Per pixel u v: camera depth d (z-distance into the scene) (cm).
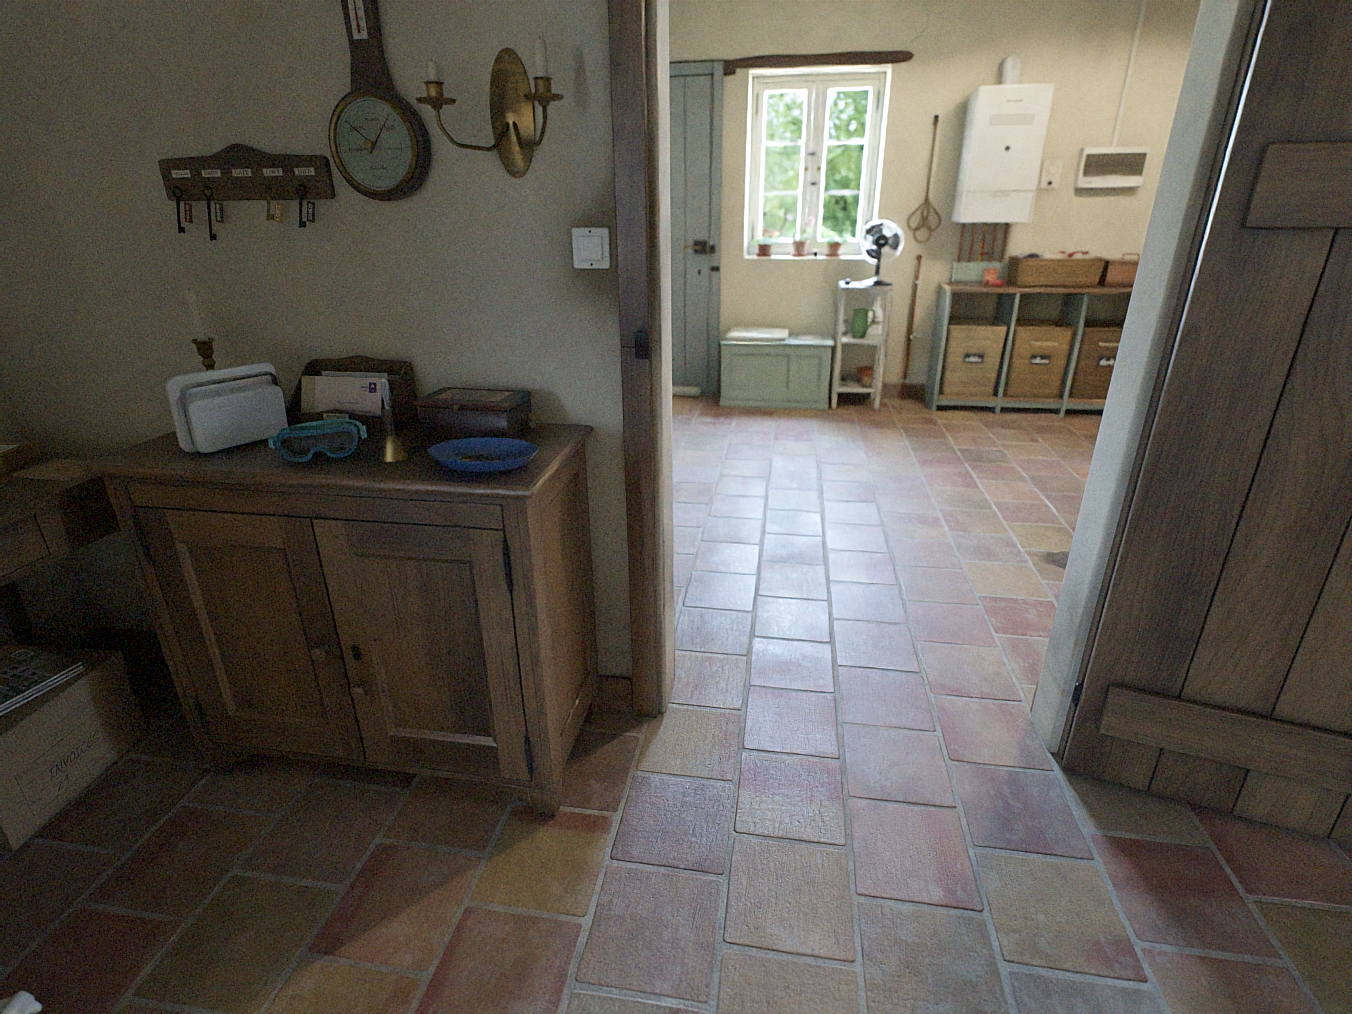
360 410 157.0
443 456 138.2
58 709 162.0
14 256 171.7
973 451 394.4
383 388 146.3
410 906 140.5
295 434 135.4
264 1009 122.7
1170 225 134.0
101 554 204.9
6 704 157.1
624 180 139.5
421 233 153.2
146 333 174.0
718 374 517.4
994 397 459.8
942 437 418.7
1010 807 162.0
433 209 150.8
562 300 153.9
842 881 144.7
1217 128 123.2
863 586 256.3
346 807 163.9
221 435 144.2
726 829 157.1
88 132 156.7
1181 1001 122.4
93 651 177.8
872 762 175.5
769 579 261.8
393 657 149.7
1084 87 415.5
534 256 151.2
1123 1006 121.8
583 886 144.2
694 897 141.7
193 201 158.9
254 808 163.9
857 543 288.8
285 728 162.2
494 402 147.8
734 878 145.6
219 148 153.3
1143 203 433.2
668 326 162.2
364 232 155.2
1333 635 137.2
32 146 160.1
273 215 152.9
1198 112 126.7
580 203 145.4
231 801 165.9
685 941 133.3
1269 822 155.1
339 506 135.8
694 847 152.7
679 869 147.9
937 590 253.1
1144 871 146.2
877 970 127.9
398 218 152.8
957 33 415.4
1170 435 136.5
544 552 142.7
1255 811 155.5
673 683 204.6
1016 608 241.4
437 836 156.1
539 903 140.8
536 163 143.8
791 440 416.3
